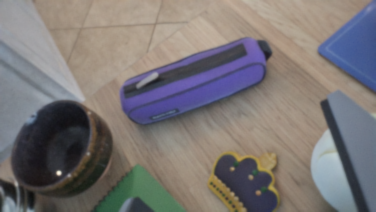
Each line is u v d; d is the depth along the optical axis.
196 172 0.402
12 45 1.044
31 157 0.426
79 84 1.599
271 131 0.396
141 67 0.507
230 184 0.374
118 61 1.587
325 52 0.414
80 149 0.447
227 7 0.508
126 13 1.725
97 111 0.495
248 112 0.417
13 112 1.207
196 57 0.415
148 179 0.405
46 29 1.696
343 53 0.406
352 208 0.273
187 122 0.438
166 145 0.432
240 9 0.498
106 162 0.397
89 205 0.428
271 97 0.416
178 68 0.412
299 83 0.413
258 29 0.470
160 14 1.643
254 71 0.398
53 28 1.863
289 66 0.428
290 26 0.456
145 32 1.619
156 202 0.388
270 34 0.460
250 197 0.361
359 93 0.384
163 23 1.610
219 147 0.408
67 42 1.769
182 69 0.410
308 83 0.409
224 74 0.395
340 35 0.418
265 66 0.401
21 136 0.413
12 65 1.074
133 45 1.604
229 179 0.377
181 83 0.403
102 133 0.394
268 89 0.423
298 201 0.352
